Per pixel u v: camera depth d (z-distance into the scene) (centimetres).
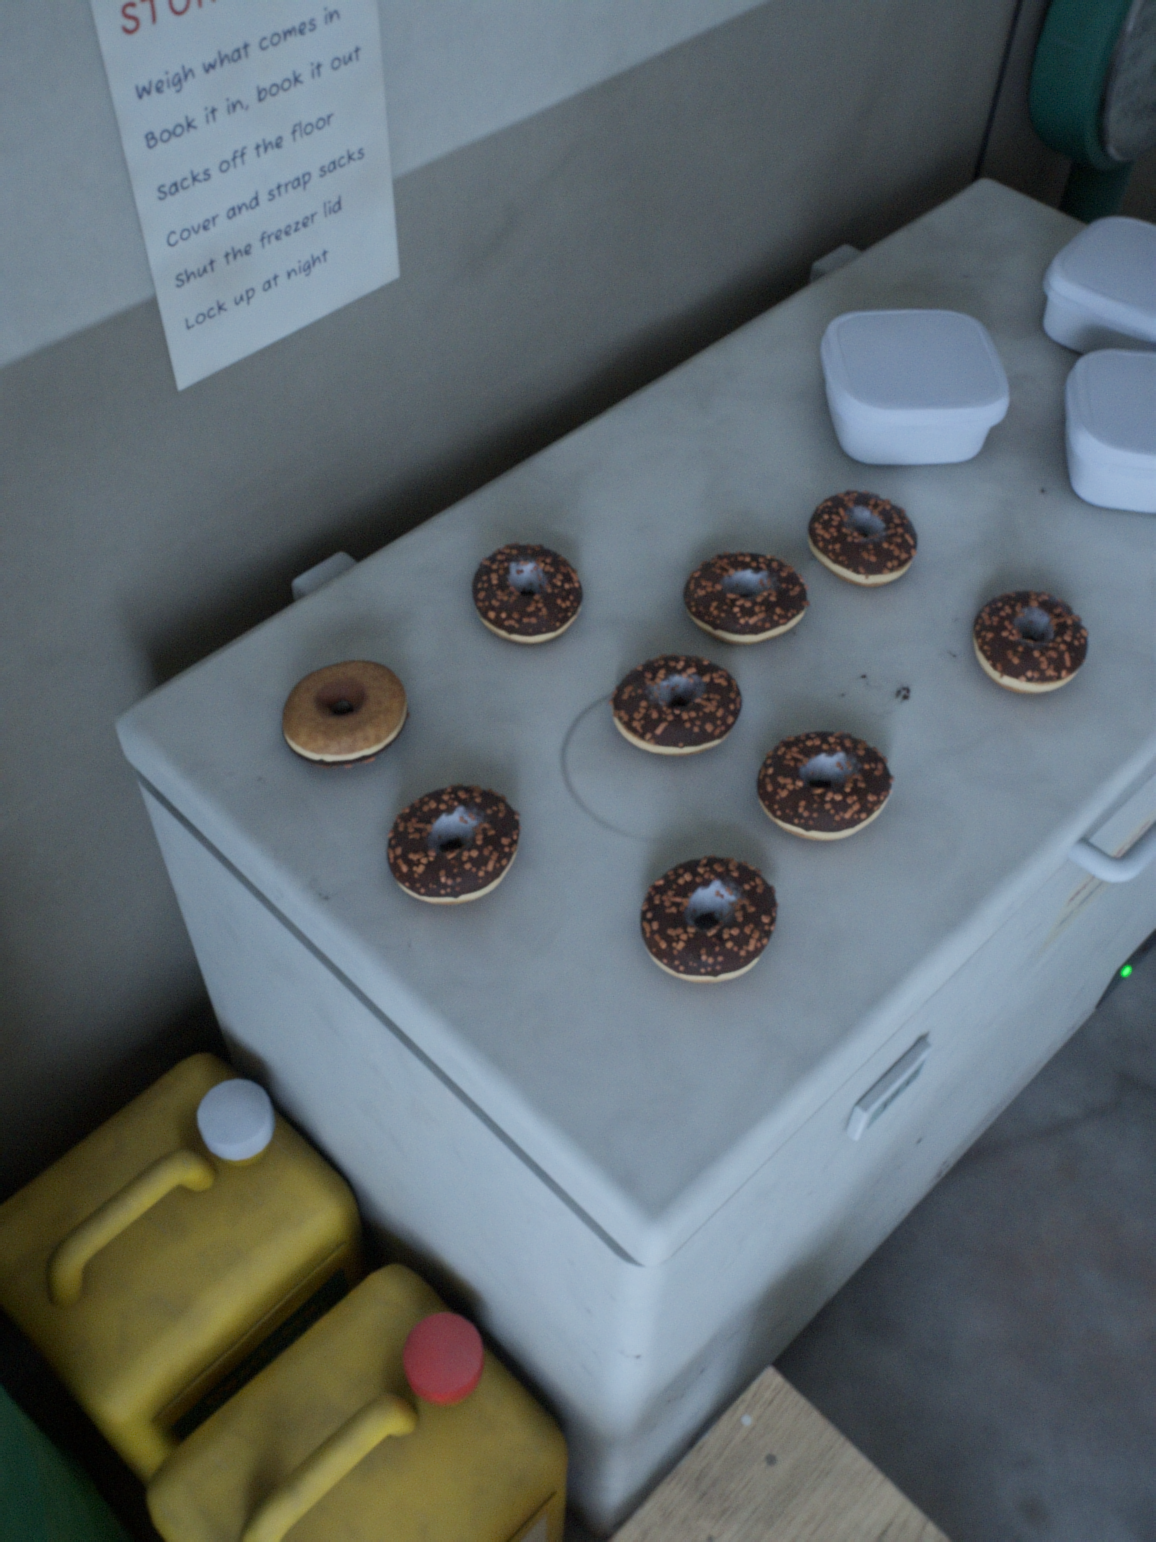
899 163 162.1
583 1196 90.5
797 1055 93.7
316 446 122.7
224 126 98.6
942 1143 155.8
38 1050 143.7
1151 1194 178.6
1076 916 130.0
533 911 100.2
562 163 124.1
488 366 132.4
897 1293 170.8
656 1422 126.8
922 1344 167.3
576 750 108.9
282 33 97.7
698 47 127.8
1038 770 108.2
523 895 101.0
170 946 149.4
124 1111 141.2
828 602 118.6
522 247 126.5
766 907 96.9
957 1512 156.6
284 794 106.1
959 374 125.7
